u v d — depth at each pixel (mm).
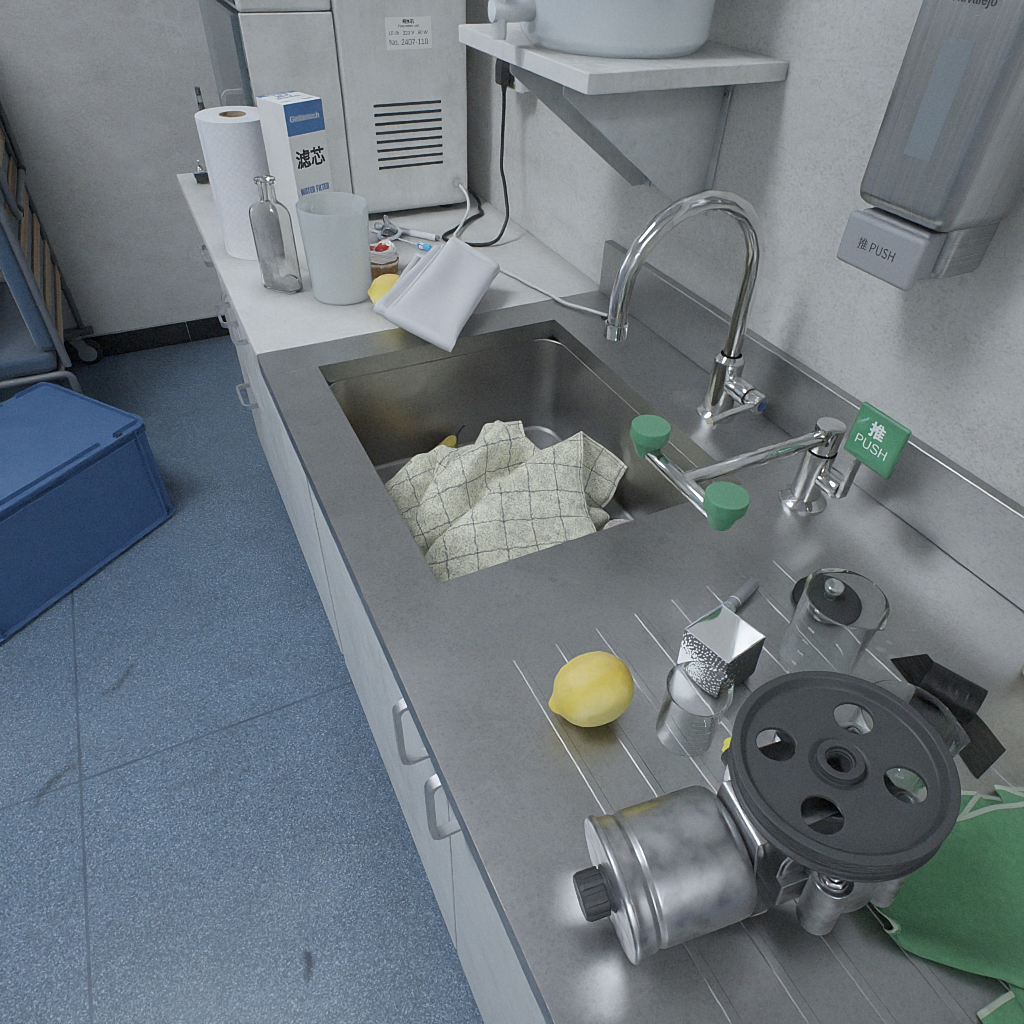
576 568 750
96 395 2515
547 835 537
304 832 1386
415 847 1372
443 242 1424
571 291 1270
